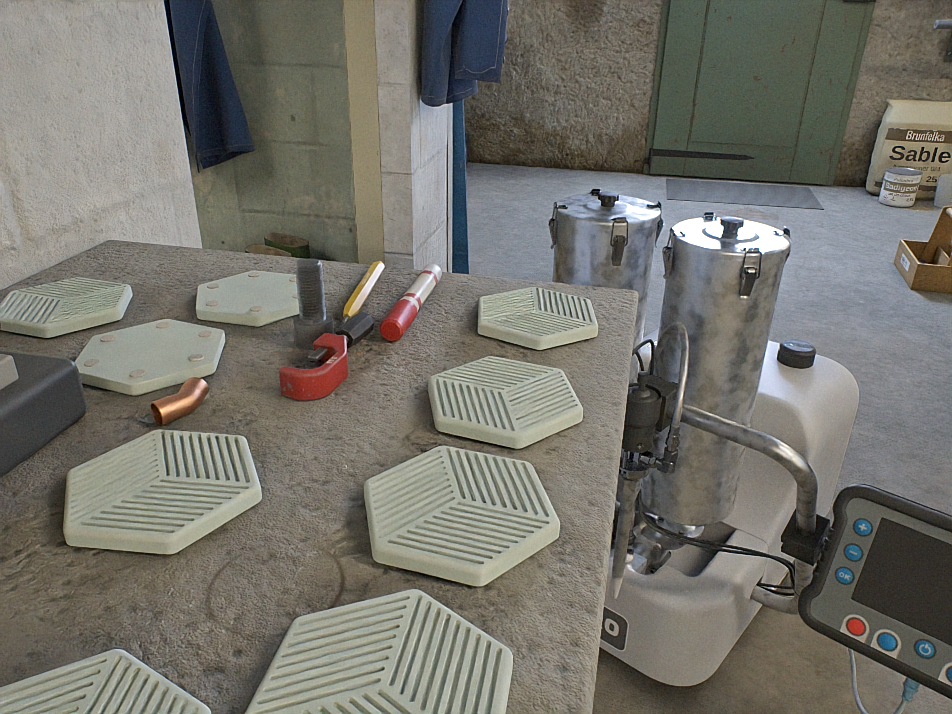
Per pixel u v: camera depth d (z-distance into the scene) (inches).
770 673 50.65
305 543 15.32
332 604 13.84
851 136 161.45
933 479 70.33
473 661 12.32
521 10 165.46
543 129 174.61
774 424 53.74
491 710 11.41
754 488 53.36
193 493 15.97
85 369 20.89
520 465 17.01
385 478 16.51
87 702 11.46
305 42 78.10
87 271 28.60
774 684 49.89
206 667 12.61
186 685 12.29
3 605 13.78
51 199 28.90
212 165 85.66
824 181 165.05
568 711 11.95
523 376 20.74
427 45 67.71
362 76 68.90
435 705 11.57
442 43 66.31
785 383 56.21
